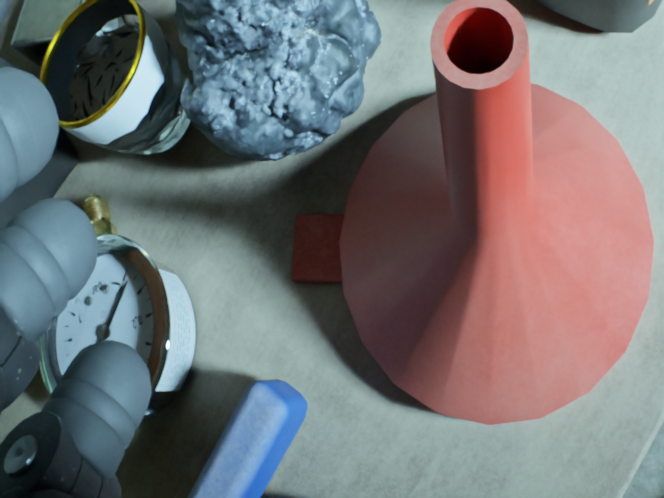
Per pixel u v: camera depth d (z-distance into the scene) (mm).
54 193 257
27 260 67
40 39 248
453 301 150
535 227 135
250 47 172
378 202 176
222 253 224
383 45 220
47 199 74
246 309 216
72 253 72
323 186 216
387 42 220
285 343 209
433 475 183
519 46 70
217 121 181
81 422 71
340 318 204
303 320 208
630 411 166
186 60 251
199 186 234
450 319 154
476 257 139
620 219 155
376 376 196
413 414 189
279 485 198
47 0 253
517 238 134
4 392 61
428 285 154
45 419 70
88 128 196
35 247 68
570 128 163
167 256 233
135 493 216
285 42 176
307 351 205
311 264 208
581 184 147
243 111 181
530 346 150
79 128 195
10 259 65
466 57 86
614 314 154
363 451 192
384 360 181
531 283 141
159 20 262
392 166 177
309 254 209
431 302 155
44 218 71
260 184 225
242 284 219
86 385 74
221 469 170
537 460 173
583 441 169
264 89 180
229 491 168
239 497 169
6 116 55
